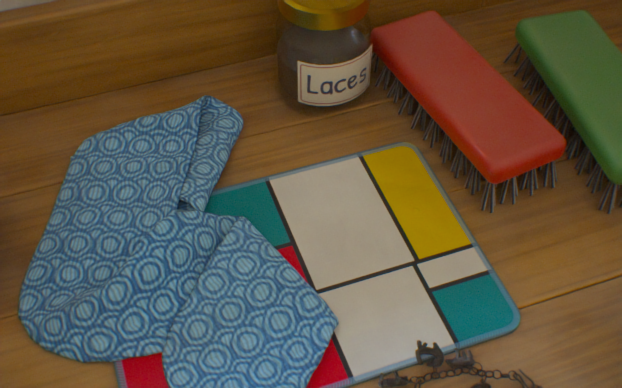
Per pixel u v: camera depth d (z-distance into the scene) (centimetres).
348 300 42.6
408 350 40.6
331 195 47.6
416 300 42.6
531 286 43.5
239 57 55.7
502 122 46.3
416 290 43.1
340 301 42.6
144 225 45.3
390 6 57.1
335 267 44.1
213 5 51.7
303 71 49.2
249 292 41.6
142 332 40.6
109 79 53.2
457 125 46.4
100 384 39.5
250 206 47.0
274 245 45.1
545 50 50.8
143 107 53.0
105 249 44.3
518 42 53.6
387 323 41.7
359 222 46.2
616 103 47.4
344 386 39.3
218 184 48.5
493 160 44.4
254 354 40.1
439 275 43.7
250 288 41.7
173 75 54.8
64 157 49.9
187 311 41.2
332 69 48.8
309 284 43.3
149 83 54.6
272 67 55.8
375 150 50.1
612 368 40.2
